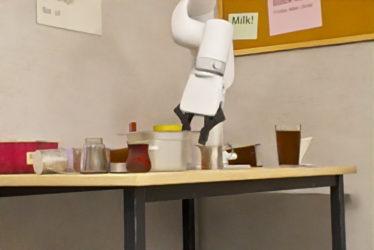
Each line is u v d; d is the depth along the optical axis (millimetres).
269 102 2886
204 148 2045
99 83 2608
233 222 2964
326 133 2748
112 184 1649
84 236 2517
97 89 2598
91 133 2564
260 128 2905
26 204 2318
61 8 2471
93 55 2589
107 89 2640
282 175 2133
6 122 2267
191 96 1880
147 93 2822
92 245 2547
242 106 2954
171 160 1846
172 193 1777
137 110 2770
